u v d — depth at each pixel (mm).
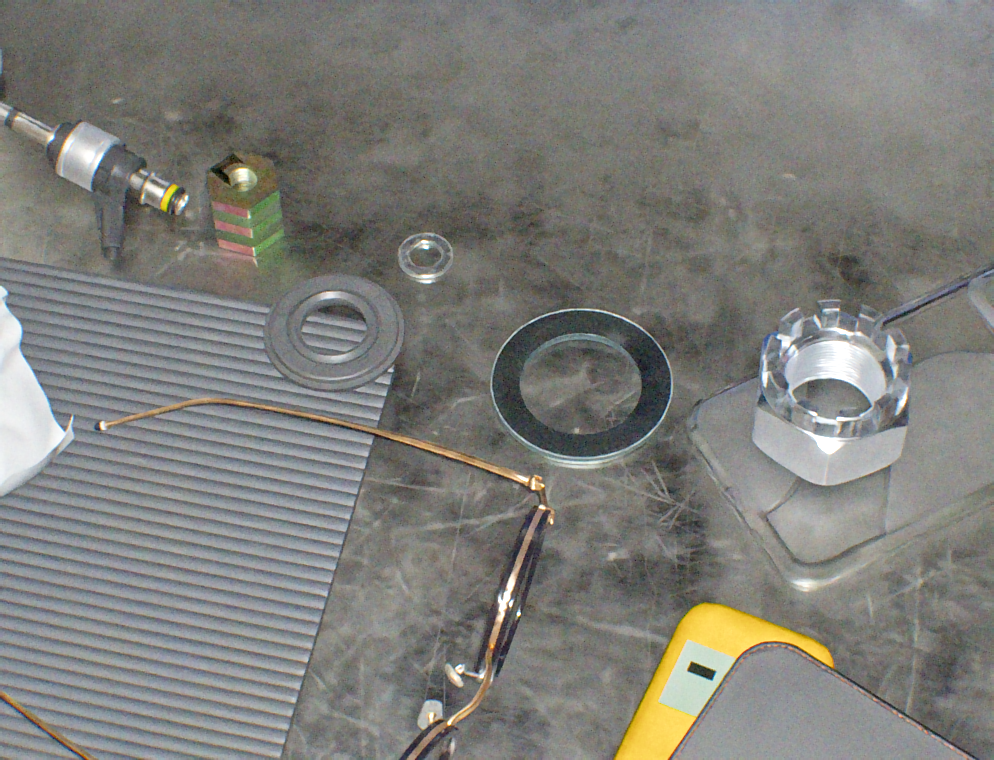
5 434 774
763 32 891
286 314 811
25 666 747
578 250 838
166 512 776
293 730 741
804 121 868
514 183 853
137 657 748
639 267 834
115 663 747
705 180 854
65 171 841
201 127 868
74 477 784
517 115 870
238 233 829
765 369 769
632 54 885
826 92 876
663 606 763
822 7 898
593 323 817
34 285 825
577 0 900
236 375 805
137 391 801
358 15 896
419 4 899
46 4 901
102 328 815
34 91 878
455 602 765
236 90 877
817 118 869
